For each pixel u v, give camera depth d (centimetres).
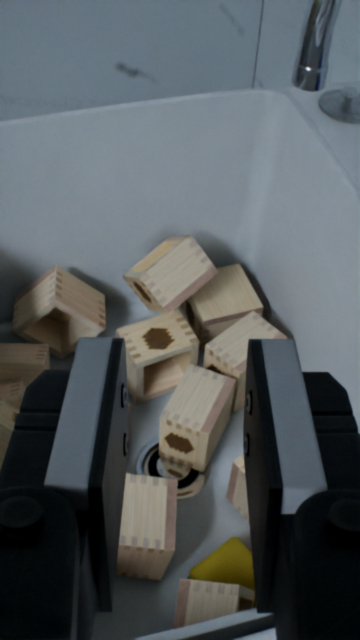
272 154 97.6
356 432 10.3
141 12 118.1
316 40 52.3
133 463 93.1
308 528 8.0
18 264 100.0
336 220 84.7
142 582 83.1
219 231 106.2
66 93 125.5
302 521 8.1
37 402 10.9
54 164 91.0
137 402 98.6
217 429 90.8
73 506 8.9
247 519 88.3
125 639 78.6
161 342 94.8
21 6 111.4
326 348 91.9
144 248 104.4
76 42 118.9
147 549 77.1
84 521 8.7
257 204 103.7
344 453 9.9
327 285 89.3
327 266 88.6
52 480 8.8
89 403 10.2
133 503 79.8
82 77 124.1
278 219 100.0
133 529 77.9
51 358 103.0
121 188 96.4
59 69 121.7
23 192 92.5
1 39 114.5
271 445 9.4
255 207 104.1
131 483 81.3
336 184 83.4
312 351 95.9
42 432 10.2
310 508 8.2
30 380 90.4
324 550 7.7
